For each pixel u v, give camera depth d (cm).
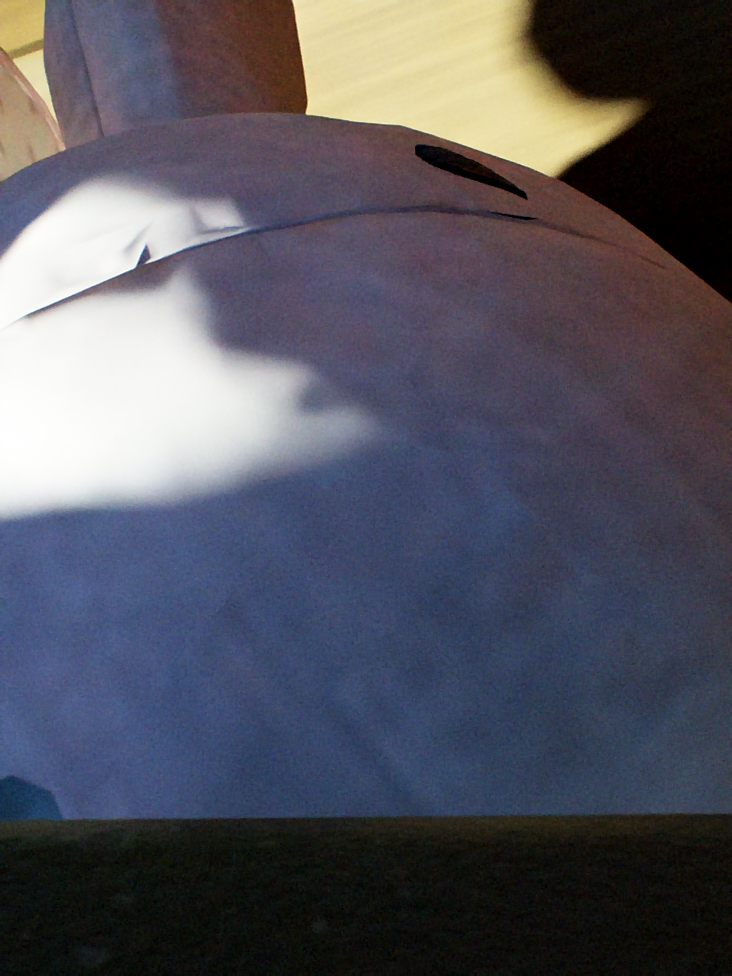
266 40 24.0
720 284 35.3
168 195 14.0
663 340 13.7
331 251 13.5
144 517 12.2
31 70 36.6
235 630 11.8
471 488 12.3
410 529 12.1
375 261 13.4
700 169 35.1
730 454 13.3
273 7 25.0
